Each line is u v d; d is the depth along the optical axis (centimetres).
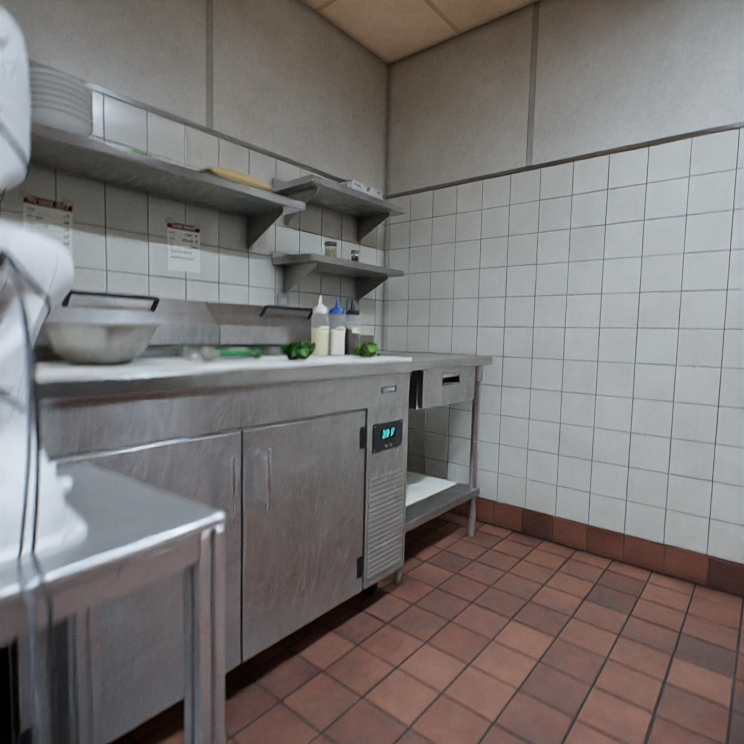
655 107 203.1
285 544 135.7
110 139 173.6
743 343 187.7
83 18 164.5
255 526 127.2
